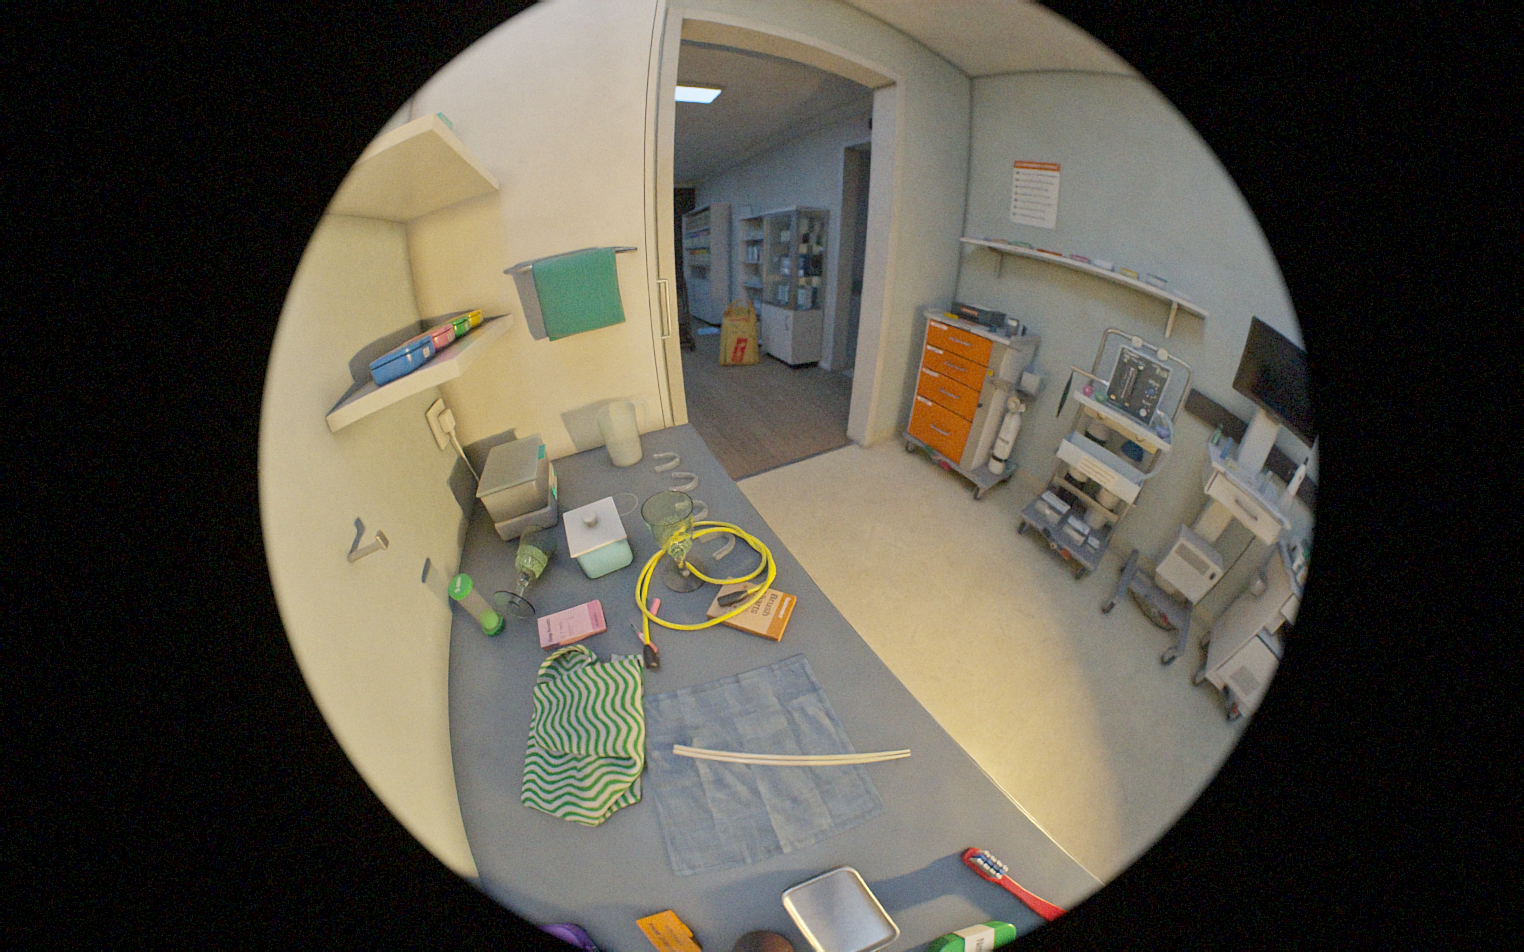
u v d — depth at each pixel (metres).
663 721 0.304
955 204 1.604
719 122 2.290
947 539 1.603
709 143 2.903
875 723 0.313
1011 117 1.063
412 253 0.316
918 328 1.993
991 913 0.094
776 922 0.122
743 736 0.299
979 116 1.213
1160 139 0.458
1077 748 0.673
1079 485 1.458
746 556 0.524
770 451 2.217
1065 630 1.102
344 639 0.116
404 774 0.097
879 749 0.286
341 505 0.169
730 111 2.046
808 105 1.937
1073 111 0.752
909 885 0.149
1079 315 1.346
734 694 0.342
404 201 0.195
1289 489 0.324
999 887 0.120
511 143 0.320
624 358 0.706
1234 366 0.647
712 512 0.603
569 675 0.312
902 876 0.159
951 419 1.830
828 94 1.702
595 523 0.473
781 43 0.731
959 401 1.746
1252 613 0.464
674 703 0.325
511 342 0.542
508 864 0.106
